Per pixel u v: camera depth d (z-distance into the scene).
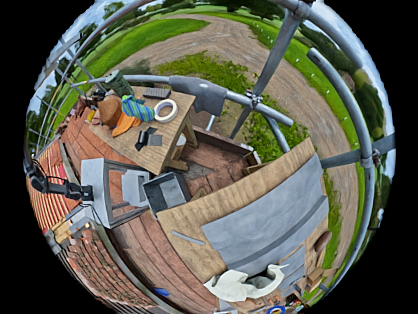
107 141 0.397
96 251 0.330
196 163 1.102
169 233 0.232
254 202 0.230
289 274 0.154
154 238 0.863
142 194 0.809
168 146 0.393
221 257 0.213
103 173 0.379
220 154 1.101
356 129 0.093
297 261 0.175
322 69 0.132
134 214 0.570
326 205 0.211
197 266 0.202
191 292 0.596
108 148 1.103
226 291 0.121
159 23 9.854
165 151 0.388
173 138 0.402
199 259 0.211
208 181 1.043
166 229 0.234
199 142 1.129
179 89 0.554
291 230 0.217
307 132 3.938
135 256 0.750
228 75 4.530
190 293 0.585
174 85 0.512
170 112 0.428
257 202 0.229
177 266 0.766
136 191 0.761
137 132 0.407
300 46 8.509
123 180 0.778
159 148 0.391
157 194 0.891
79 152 1.062
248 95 0.477
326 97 4.822
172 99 0.445
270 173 0.274
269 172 0.275
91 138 1.132
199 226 0.240
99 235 0.525
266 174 0.273
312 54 0.129
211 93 0.491
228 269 0.182
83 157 1.047
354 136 4.194
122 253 0.750
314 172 0.243
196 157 1.092
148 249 0.811
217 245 0.202
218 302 0.328
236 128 0.854
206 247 0.223
